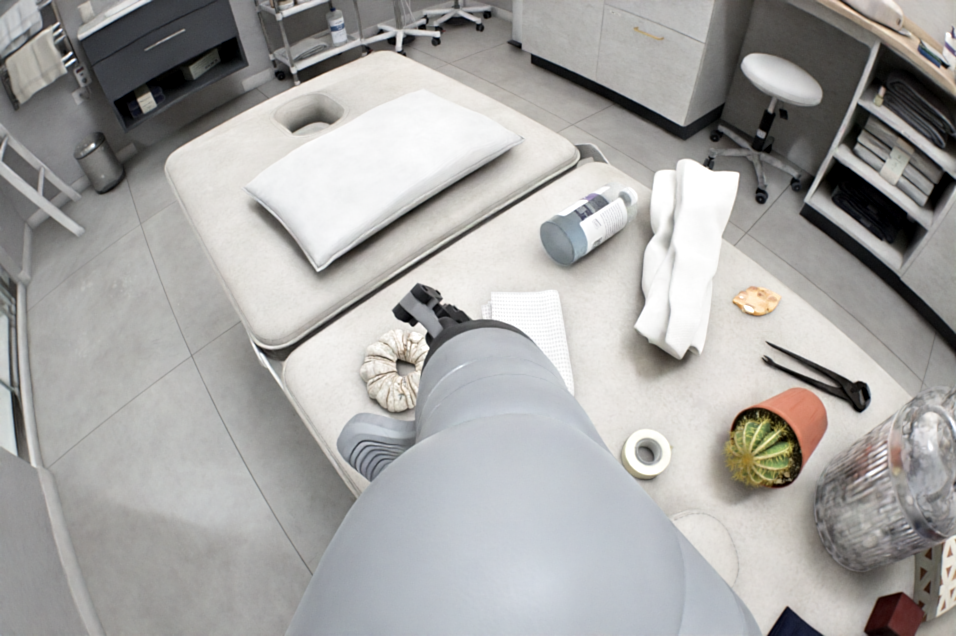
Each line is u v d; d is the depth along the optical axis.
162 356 1.373
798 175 1.662
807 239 1.567
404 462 0.076
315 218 0.675
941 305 1.186
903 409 0.357
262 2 2.086
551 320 0.606
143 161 2.084
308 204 0.693
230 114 2.253
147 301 1.513
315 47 2.238
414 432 0.228
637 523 0.061
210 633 0.903
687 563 0.066
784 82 1.335
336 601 0.058
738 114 1.949
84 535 1.018
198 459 1.172
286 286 0.691
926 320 1.325
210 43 1.725
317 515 1.090
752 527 0.459
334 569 0.065
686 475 0.503
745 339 0.603
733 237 1.573
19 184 1.395
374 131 0.780
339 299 0.692
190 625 0.909
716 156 1.858
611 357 0.598
